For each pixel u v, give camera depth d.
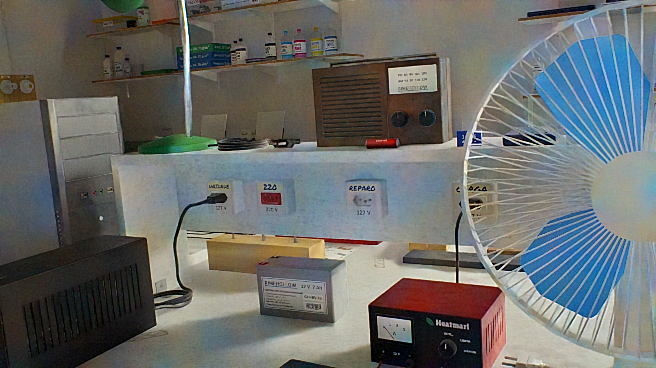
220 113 4.184
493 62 3.265
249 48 3.985
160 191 1.221
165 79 4.218
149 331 1.027
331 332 0.969
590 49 0.508
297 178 1.119
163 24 4.037
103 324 0.937
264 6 3.556
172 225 1.254
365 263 1.349
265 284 1.055
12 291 0.798
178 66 3.963
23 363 0.813
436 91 0.892
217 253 1.367
